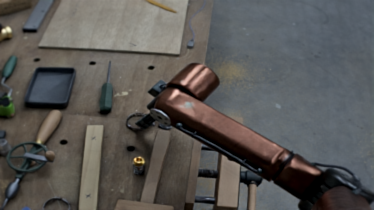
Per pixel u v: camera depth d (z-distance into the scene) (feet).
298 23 9.180
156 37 4.695
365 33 9.156
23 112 4.086
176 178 3.753
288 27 9.075
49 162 3.785
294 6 9.542
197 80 2.955
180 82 2.944
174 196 3.656
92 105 4.164
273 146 2.828
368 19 9.474
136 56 4.567
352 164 7.144
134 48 4.580
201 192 6.725
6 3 4.805
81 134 3.968
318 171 2.712
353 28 9.225
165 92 2.950
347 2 9.809
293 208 6.637
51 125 3.885
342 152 7.272
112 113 4.118
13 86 4.270
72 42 4.606
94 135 3.886
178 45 4.635
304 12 9.433
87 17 4.861
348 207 2.006
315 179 2.706
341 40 8.946
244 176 4.079
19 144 3.730
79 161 3.805
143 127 3.781
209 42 8.650
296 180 2.721
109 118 4.084
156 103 2.938
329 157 7.200
